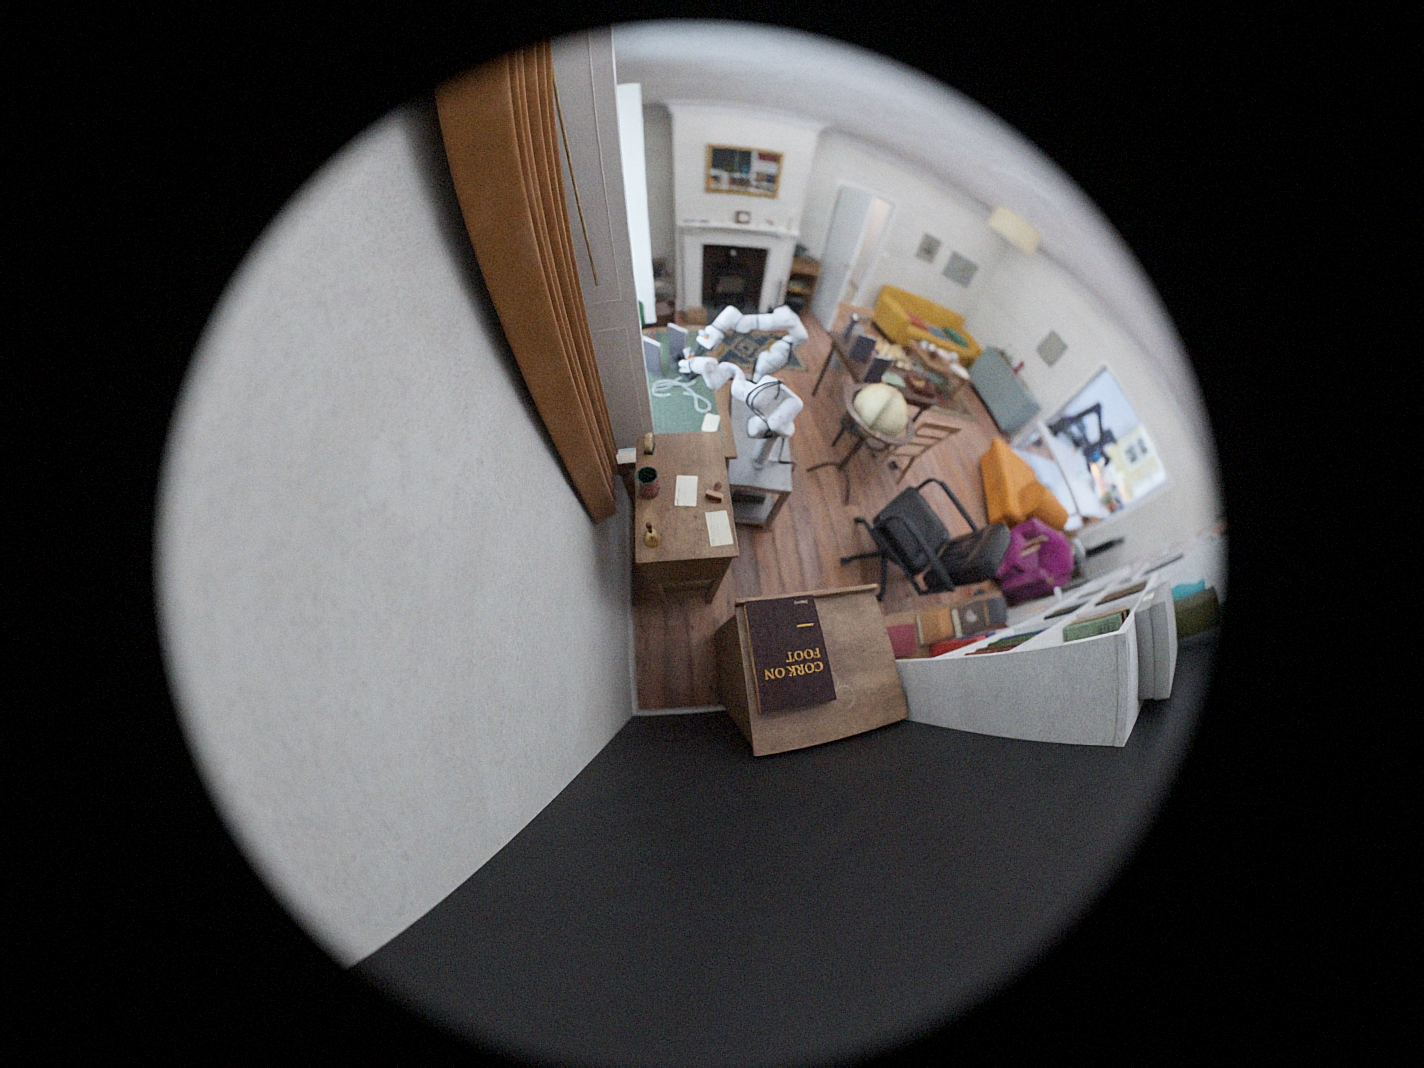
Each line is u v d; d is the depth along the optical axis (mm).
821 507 2170
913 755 533
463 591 394
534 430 659
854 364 1741
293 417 91
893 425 1385
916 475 2312
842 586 1974
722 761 805
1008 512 1810
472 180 117
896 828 291
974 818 216
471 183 121
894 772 487
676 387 1570
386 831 123
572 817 455
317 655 127
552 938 133
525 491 626
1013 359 2130
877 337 3131
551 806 490
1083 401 1899
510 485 557
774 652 898
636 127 410
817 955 104
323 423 130
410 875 113
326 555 153
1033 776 208
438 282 228
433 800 216
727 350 2776
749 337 2884
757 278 2858
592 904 210
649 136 992
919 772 442
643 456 1104
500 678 462
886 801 384
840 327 3128
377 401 199
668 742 1053
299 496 116
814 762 681
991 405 2640
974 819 214
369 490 211
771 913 189
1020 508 1746
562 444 740
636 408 1088
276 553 92
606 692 1152
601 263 524
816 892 210
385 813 136
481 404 427
